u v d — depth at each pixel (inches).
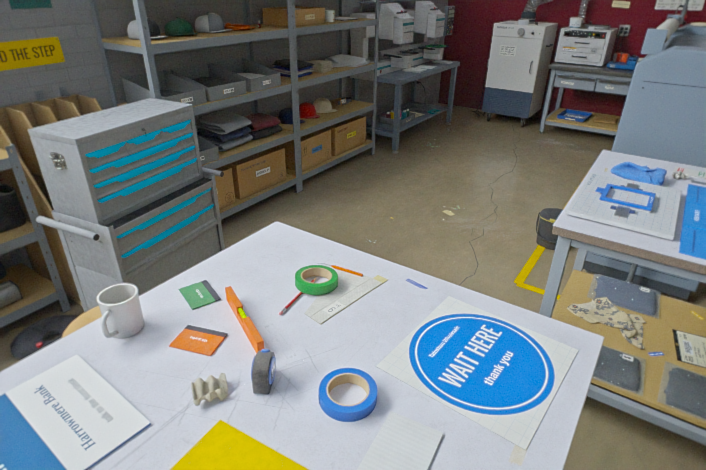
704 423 67.73
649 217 65.47
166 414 34.35
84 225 74.21
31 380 36.78
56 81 103.37
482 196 156.67
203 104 116.46
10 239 88.21
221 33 120.78
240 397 35.81
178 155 84.97
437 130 223.71
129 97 114.23
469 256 122.80
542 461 31.37
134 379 37.27
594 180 77.30
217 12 132.58
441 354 40.05
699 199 72.73
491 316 44.67
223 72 129.74
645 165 86.38
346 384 37.08
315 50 171.50
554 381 37.51
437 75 262.07
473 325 43.44
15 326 96.40
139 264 79.38
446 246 127.22
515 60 217.01
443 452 31.87
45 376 37.16
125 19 112.00
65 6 100.77
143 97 111.36
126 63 115.14
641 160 88.76
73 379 36.92
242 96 125.69
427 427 33.44
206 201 91.44
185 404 35.16
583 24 205.57
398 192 158.74
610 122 210.53
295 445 32.21
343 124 172.22
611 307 91.10
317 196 155.06
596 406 80.12
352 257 53.85
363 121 181.83
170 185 85.18
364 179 168.55
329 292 47.39
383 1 185.27
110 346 40.53
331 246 55.98
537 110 235.66
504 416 34.49
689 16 195.87
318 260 53.19
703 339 83.43
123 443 32.14
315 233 132.76
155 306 45.48
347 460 31.26
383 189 160.83
